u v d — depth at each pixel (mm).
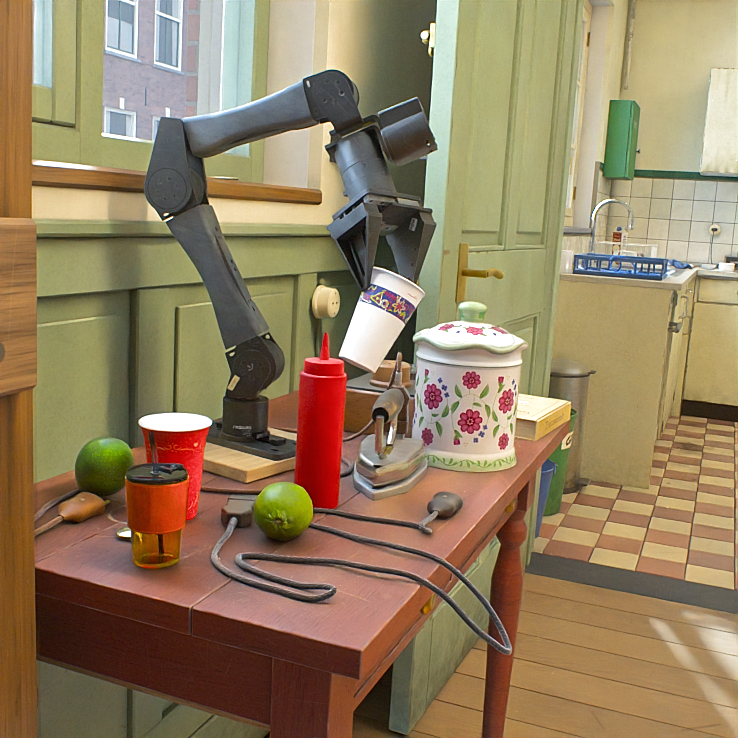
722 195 5651
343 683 819
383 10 2011
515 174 2135
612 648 2378
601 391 3880
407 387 1438
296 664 801
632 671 2258
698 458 4446
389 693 2091
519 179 2174
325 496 1047
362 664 726
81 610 916
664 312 3736
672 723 2025
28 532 774
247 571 865
